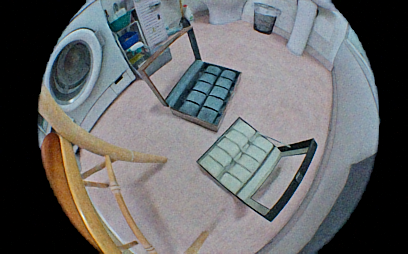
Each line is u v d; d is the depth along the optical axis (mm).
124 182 461
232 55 772
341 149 269
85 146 128
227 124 565
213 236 355
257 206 295
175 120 586
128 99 663
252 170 423
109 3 300
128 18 416
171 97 554
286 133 529
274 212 205
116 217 364
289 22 754
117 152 216
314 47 750
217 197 436
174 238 347
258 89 641
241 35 908
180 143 538
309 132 520
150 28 704
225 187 412
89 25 192
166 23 931
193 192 449
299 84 656
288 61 755
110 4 320
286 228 300
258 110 587
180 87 575
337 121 400
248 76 683
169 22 968
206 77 617
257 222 370
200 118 524
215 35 910
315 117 553
